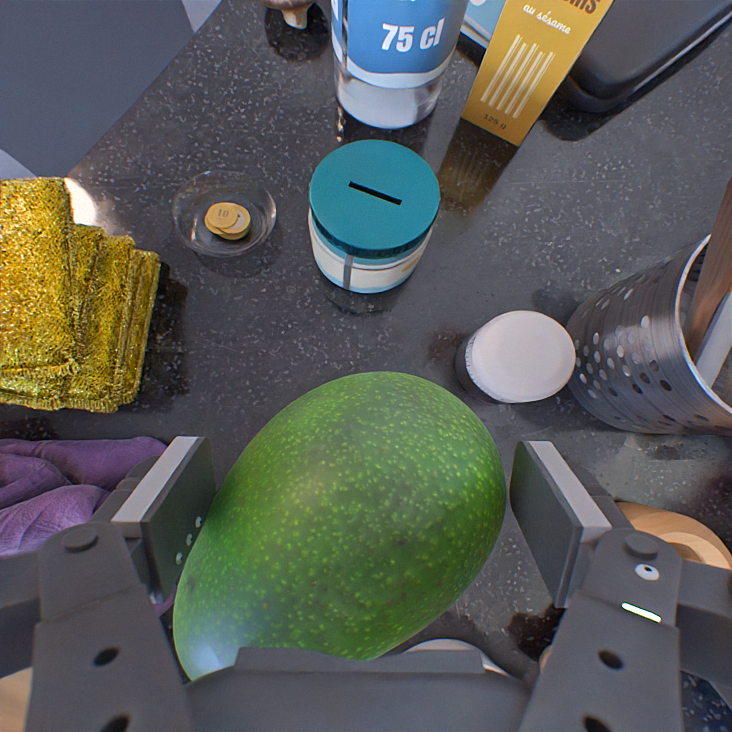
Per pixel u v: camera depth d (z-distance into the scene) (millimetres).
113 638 60
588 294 373
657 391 270
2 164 1283
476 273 370
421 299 365
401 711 58
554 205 380
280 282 361
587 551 90
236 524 112
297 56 382
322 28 386
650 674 57
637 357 364
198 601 110
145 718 52
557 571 99
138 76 921
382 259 297
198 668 109
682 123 394
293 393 352
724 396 359
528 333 302
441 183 376
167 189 364
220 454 344
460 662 65
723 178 390
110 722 52
